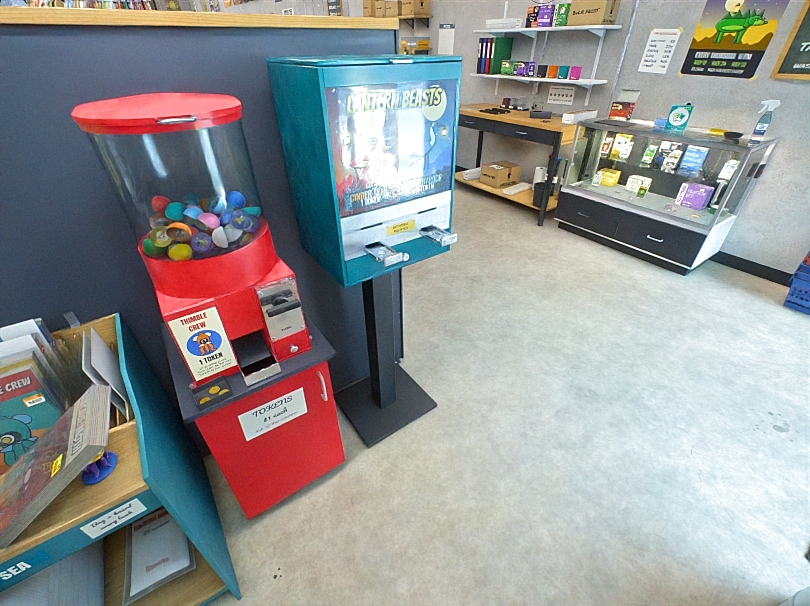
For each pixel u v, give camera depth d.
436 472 1.542
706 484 1.493
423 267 2.952
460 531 1.355
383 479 1.518
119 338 1.039
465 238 3.385
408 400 1.826
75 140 0.909
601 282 2.751
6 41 0.778
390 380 1.716
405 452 1.618
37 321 1.013
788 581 1.223
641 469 1.547
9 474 0.762
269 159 1.193
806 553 1.290
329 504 1.437
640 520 1.382
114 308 1.132
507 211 3.921
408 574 1.246
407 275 2.852
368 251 1.081
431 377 1.980
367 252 1.089
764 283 2.726
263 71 1.071
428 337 2.249
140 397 0.971
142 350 1.240
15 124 0.840
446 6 4.296
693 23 2.618
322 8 6.446
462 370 2.021
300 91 0.912
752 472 1.533
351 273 1.121
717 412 1.782
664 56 2.812
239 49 1.015
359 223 1.054
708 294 2.612
